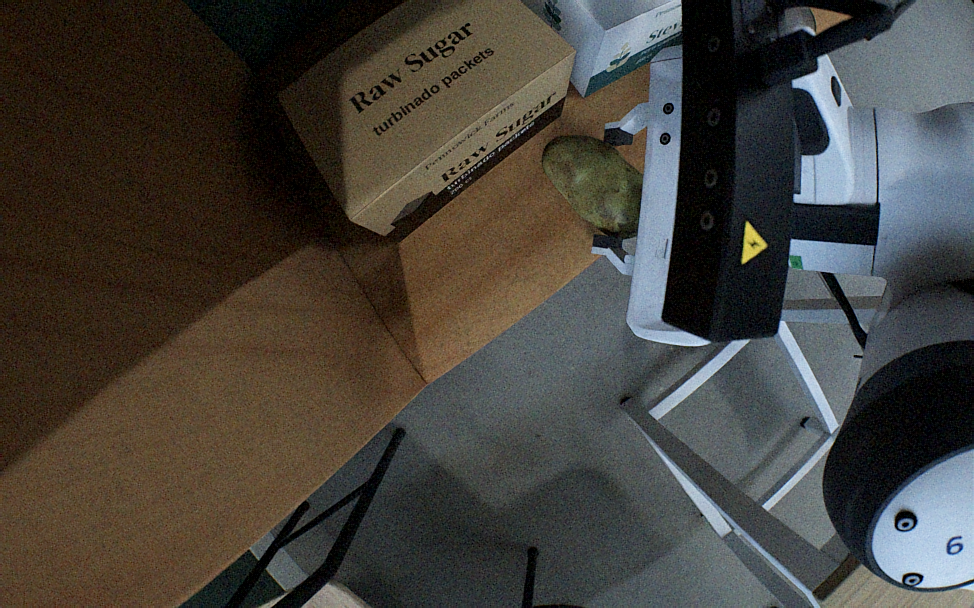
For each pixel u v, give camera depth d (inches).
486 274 11.99
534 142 13.16
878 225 4.49
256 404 4.15
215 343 4.15
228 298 5.10
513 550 26.20
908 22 45.98
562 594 24.64
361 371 7.95
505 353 31.43
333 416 5.70
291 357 5.81
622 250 10.91
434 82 9.30
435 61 9.47
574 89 13.74
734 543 20.62
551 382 30.85
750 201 3.59
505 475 28.44
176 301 3.83
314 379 6.01
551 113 12.50
